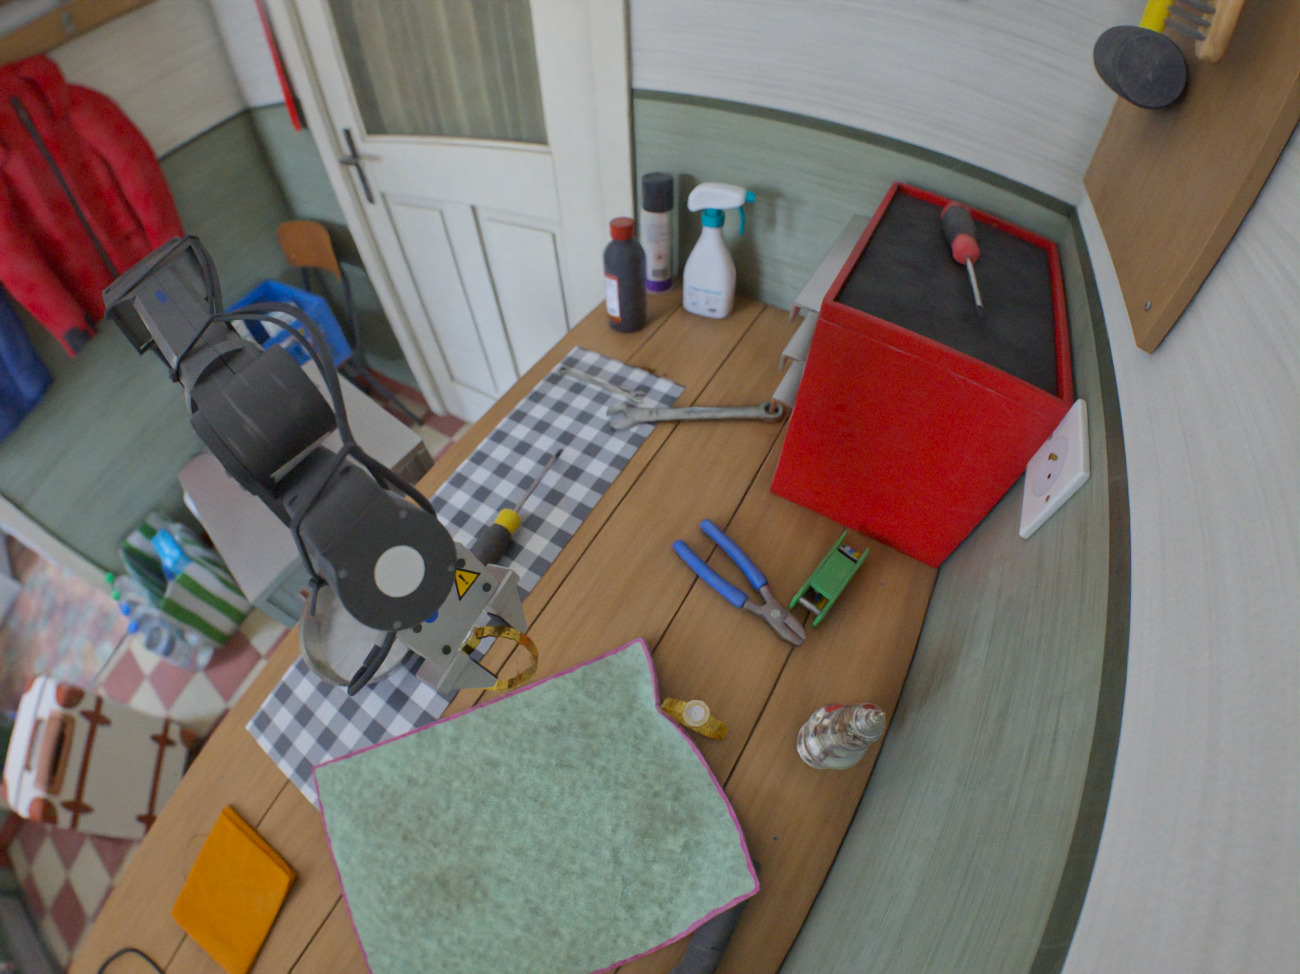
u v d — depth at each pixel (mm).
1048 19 317
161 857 347
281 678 477
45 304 703
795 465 548
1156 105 194
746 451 643
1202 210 168
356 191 1129
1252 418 132
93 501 1082
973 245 427
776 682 494
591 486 614
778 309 811
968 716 306
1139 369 244
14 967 493
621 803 419
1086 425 297
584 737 452
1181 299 193
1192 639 136
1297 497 99
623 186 765
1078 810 155
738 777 434
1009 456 385
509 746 446
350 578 194
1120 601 195
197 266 286
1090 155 397
